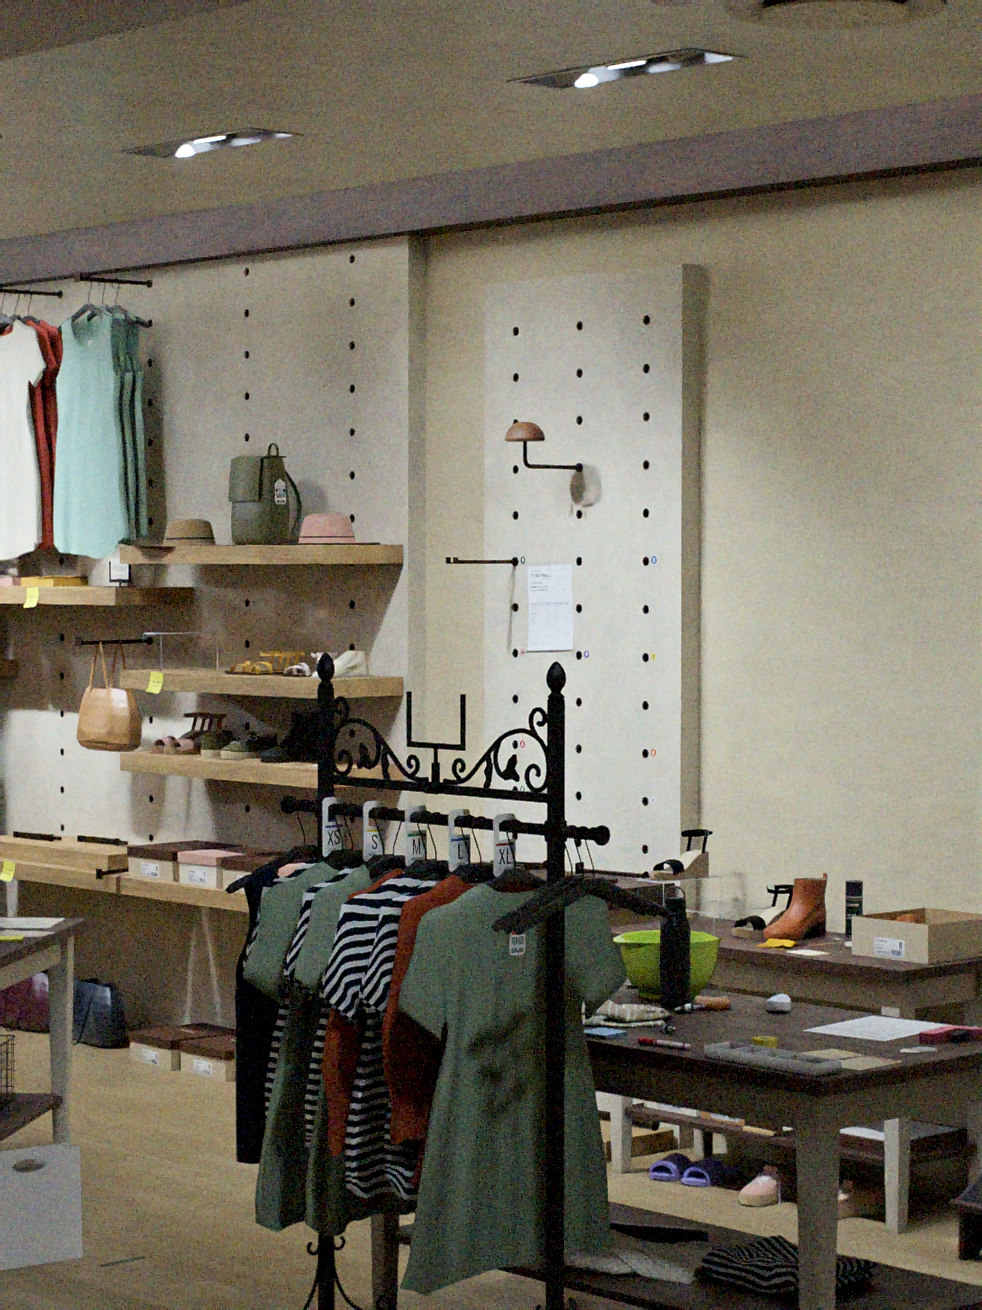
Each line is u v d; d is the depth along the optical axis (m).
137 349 11.058
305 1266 7.682
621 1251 6.620
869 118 8.465
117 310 11.023
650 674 9.284
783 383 8.948
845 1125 6.054
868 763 8.728
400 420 10.164
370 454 10.288
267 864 6.470
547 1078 5.951
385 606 10.244
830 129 8.576
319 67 7.138
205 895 10.443
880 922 8.211
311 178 9.183
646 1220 7.153
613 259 9.483
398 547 10.138
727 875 9.165
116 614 11.456
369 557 10.051
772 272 8.972
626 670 9.363
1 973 8.424
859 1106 6.082
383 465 10.237
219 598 10.958
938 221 8.488
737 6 6.290
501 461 9.782
